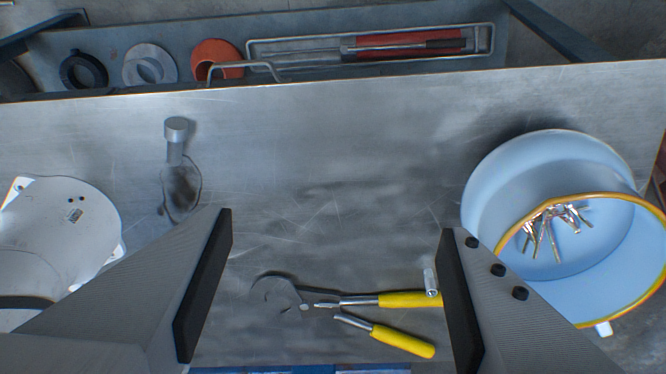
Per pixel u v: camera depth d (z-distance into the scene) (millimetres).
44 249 596
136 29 1188
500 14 1140
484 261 86
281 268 769
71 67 1228
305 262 760
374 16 1152
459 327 79
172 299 70
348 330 843
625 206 614
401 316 819
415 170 662
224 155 659
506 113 611
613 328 2018
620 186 492
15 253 570
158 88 746
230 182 683
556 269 663
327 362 893
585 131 621
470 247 90
